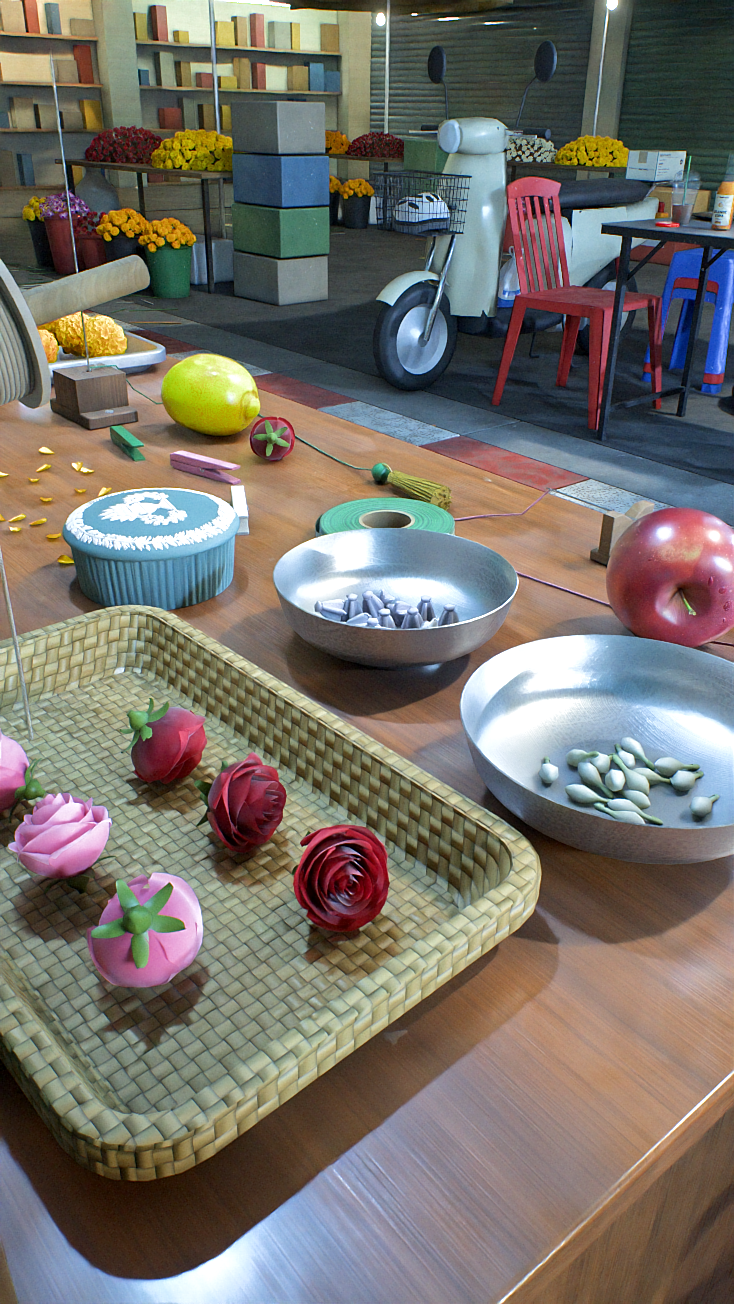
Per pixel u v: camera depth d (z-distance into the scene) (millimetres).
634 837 361
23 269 6961
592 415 3663
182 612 599
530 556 684
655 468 3280
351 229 9753
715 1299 504
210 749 467
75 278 221
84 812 381
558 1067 317
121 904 328
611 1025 332
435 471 843
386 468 803
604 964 356
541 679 483
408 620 550
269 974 346
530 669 479
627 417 3832
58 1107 268
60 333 1163
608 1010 338
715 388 4179
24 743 469
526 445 3483
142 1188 279
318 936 363
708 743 458
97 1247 265
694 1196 397
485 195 3823
